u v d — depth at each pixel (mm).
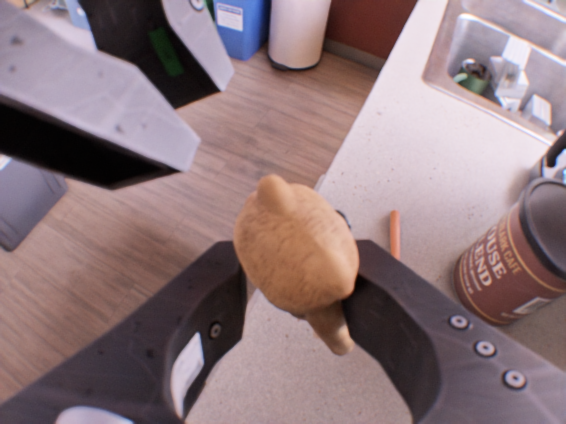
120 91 57
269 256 88
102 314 1202
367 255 108
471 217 425
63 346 1124
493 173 470
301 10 1689
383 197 430
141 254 1341
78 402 57
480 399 56
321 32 1858
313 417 294
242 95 1869
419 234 406
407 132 497
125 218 1419
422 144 487
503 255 288
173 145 66
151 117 62
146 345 73
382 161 462
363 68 2096
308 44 1872
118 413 56
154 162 64
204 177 1559
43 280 1244
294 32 1802
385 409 301
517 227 272
